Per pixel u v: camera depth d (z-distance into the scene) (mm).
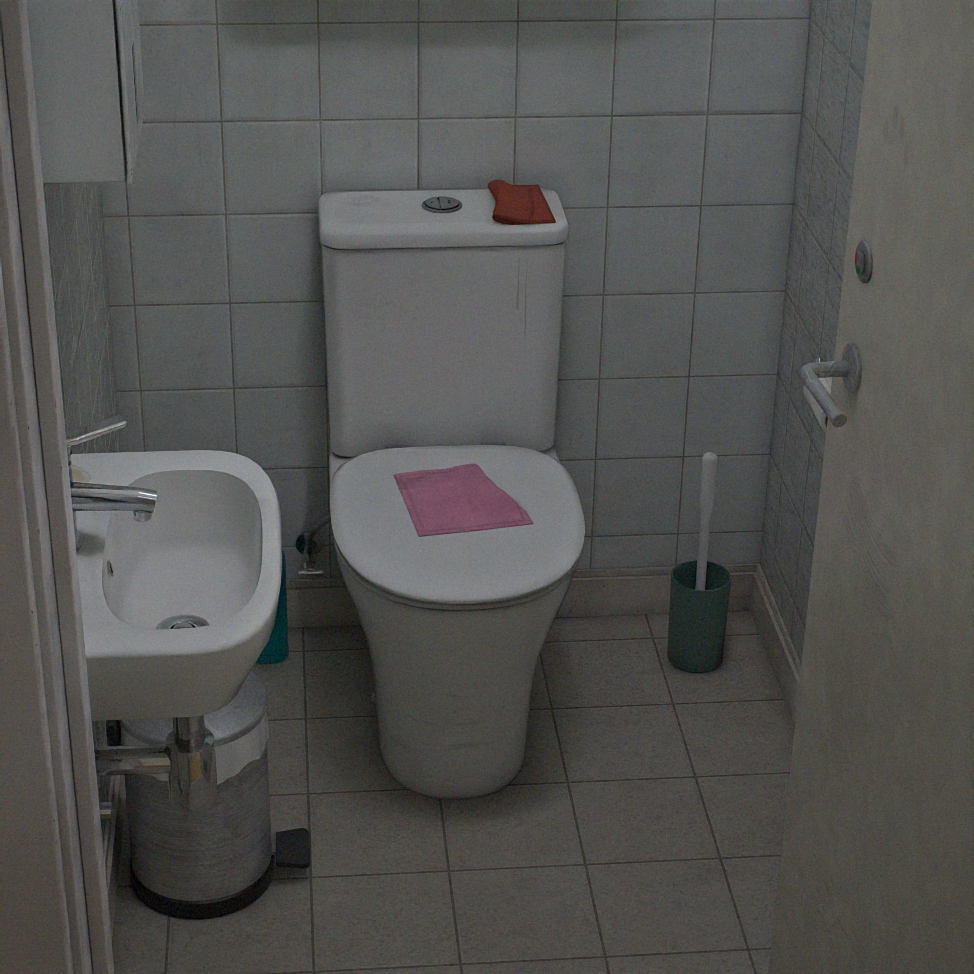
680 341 3388
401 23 3092
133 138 2365
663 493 3523
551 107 3177
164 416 3365
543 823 3097
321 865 3001
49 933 1308
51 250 2489
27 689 1220
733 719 3344
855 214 2132
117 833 2978
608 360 3392
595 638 3552
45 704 1235
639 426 3457
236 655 1988
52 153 2314
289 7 3065
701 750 3268
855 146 2919
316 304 3296
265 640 2034
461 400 3210
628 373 3407
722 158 3243
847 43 2944
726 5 3126
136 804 2839
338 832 3070
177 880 2862
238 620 2012
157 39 3069
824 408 2081
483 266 3102
